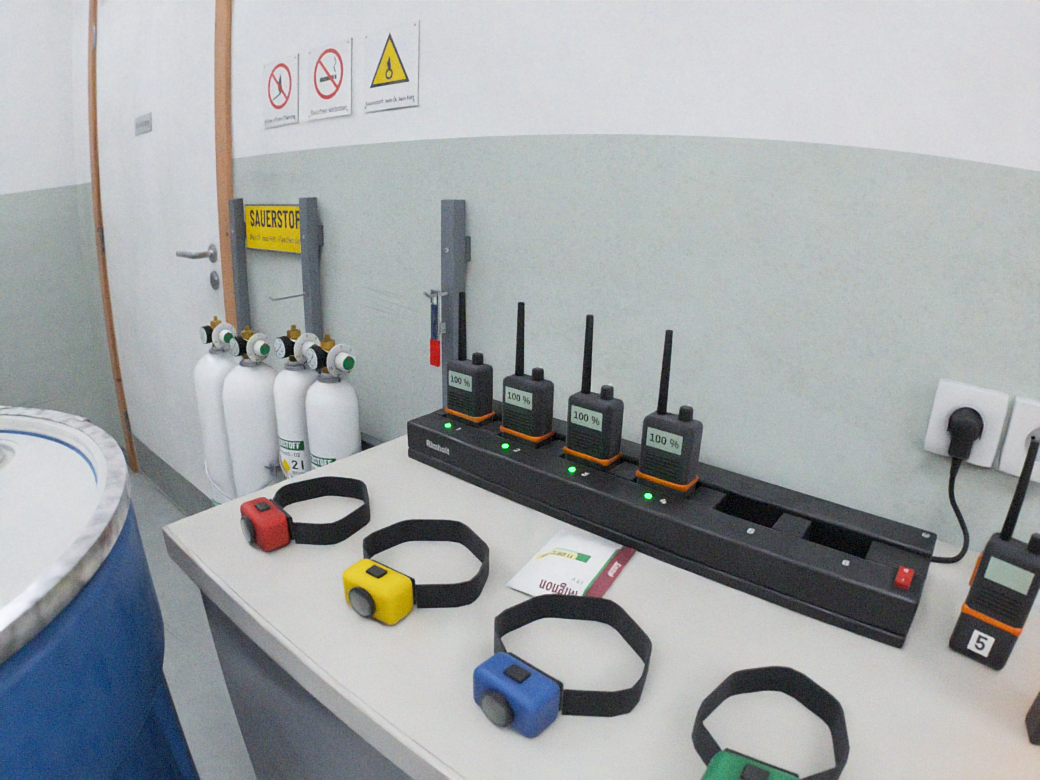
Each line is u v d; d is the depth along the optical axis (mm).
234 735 1377
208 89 1485
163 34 1612
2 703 313
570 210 898
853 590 502
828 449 743
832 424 732
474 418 819
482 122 955
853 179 643
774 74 664
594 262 895
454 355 1067
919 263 620
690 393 851
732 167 732
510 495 744
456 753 402
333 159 1210
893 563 522
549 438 780
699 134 746
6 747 312
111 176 2116
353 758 545
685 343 837
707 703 420
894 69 576
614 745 410
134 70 1803
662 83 756
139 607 497
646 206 821
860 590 498
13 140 2196
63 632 375
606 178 847
